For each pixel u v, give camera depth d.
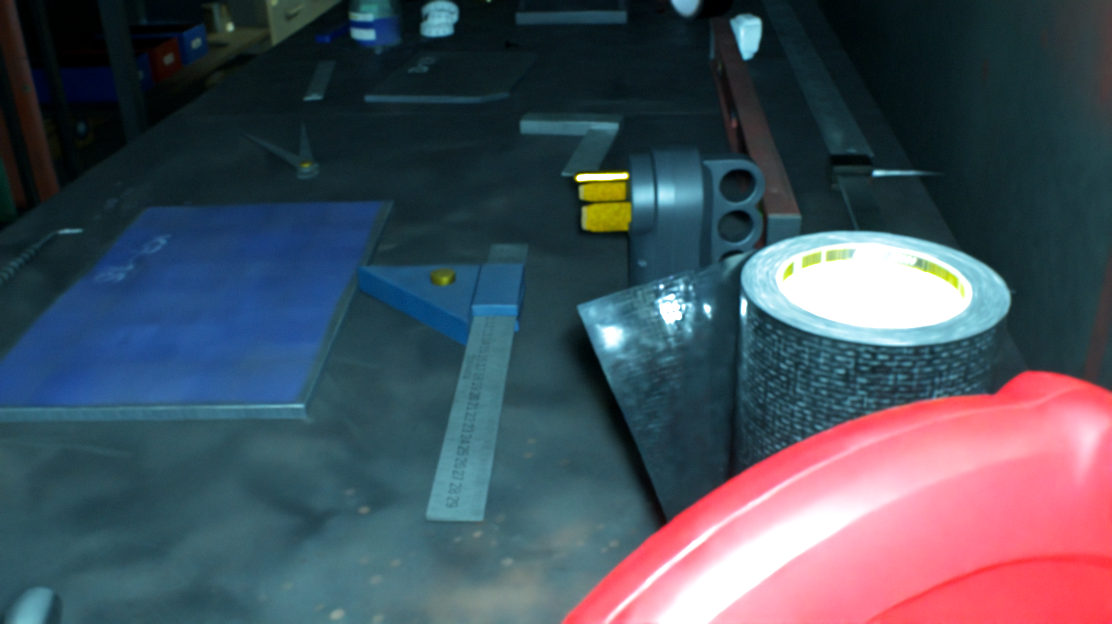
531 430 0.539
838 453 0.178
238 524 0.478
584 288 0.686
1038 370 0.730
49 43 2.434
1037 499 0.182
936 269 0.349
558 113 0.998
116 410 0.557
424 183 0.875
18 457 0.532
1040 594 0.196
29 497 0.501
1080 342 0.657
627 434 0.533
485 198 0.839
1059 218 0.694
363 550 0.459
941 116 1.014
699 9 1.371
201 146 0.990
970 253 0.907
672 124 0.997
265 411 0.555
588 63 1.220
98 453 0.533
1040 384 0.198
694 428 0.363
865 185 0.786
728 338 0.361
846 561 0.169
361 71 1.226
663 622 0.167
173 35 3.960
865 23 1.435
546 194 0.842
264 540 0.467
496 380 0.564
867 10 1.420
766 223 0.694
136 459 0.527
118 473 0.517
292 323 0.636
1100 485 0.188
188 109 1.109
